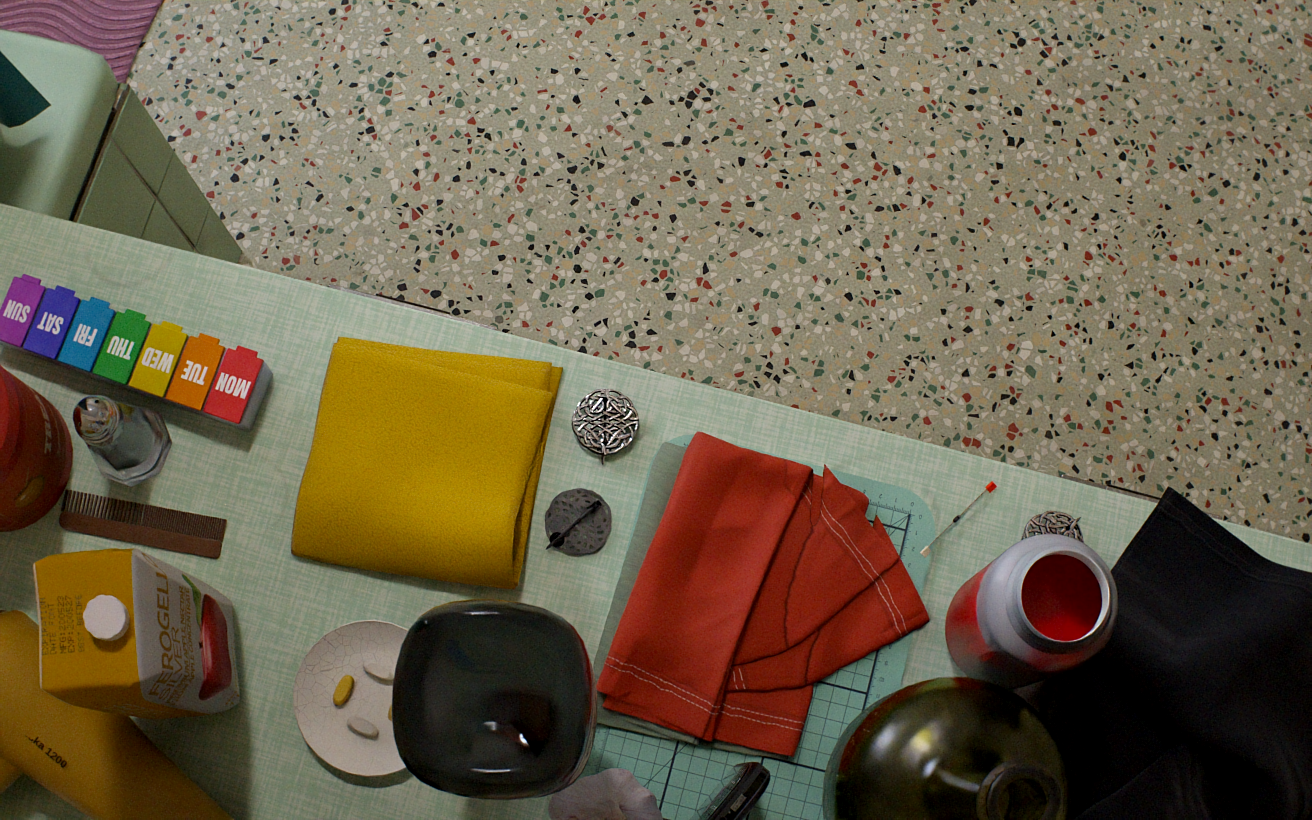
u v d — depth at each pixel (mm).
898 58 1892
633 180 1845
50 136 1296
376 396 899
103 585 684
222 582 876
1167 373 1786
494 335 916
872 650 863
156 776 798
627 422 903
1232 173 1857
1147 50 1901
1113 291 1813
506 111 1868
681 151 1855
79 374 909
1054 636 764
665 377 910
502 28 1899
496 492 879
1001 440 1764
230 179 1844
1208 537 883
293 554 876
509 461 888
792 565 866
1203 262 1824
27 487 838
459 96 1873
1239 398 1779
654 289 1809
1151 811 800
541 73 1882
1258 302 1811
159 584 708
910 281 1814
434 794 846
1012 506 891
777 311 1803
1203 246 1830
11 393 800
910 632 869
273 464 895
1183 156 1862
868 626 865
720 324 1798
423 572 865
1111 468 1756
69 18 1901
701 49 1892
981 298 1809
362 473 873
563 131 1861
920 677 865
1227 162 1860
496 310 1801
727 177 1847
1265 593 864
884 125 1867
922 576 877
